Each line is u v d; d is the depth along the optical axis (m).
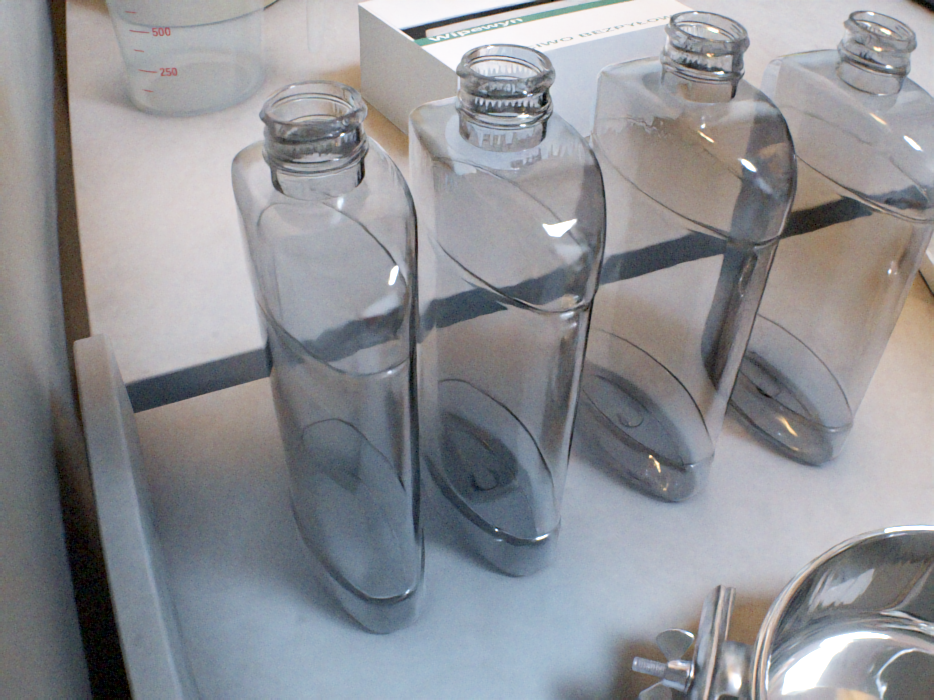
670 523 0.360
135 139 0.562
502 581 0.338
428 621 0.323
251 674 0.303
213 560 0.337
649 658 0.316
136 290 0.451
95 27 0.702
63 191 0.645
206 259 0.471
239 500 0.358
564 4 0.567
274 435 0.385
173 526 0.347
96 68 0.641
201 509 0.354
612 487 0.373
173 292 0.450
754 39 0.722
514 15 0.550
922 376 0.430
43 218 0.491
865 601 0.315
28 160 0.470
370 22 0.555
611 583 0.339
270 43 0.672
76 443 0.419
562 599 0.333
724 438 0.395
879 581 0.306
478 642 0.318
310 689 0.301
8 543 0.231
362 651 0.313
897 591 0.310
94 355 0.344
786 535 0.357
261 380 0.408
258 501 0.359
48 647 0.239
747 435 0.397
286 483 0.366
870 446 0.395
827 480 0.379
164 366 0.412
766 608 0.332
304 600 0.327
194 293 0.450
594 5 0.573
